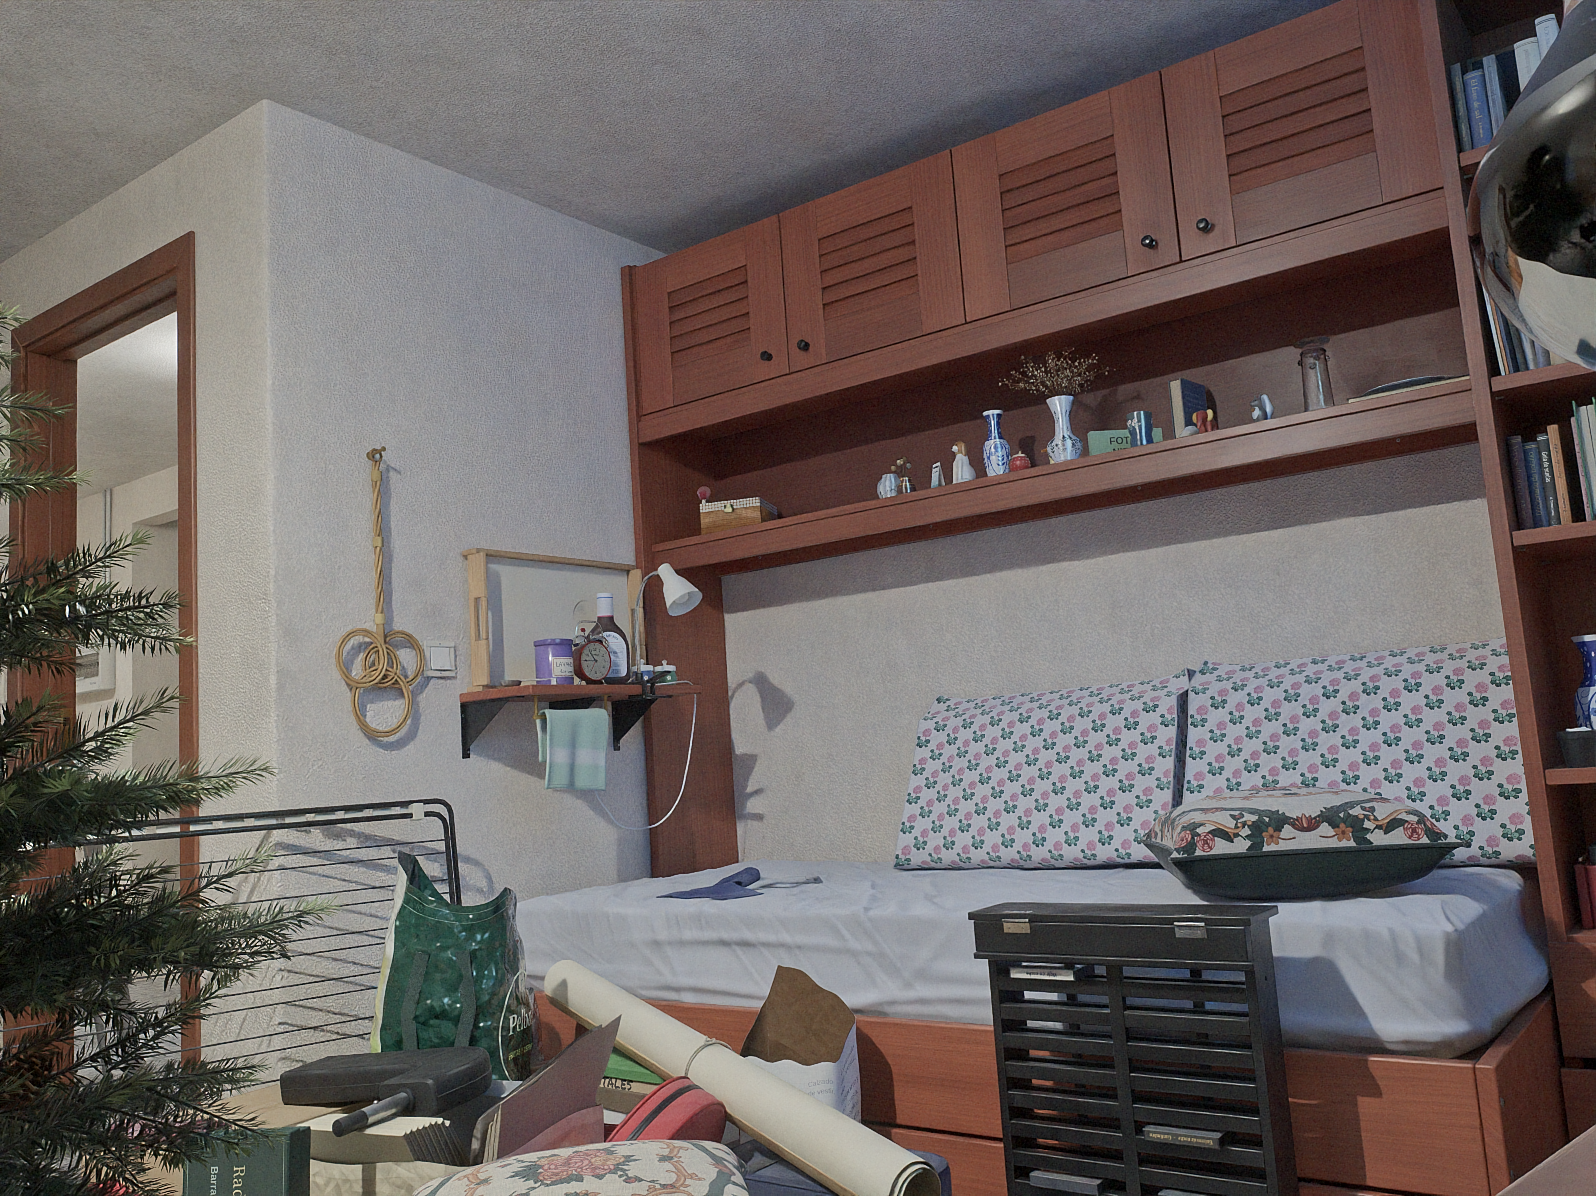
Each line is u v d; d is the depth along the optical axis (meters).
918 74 2.957
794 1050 2.344
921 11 2.705
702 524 3.556
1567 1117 2.088
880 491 3.249
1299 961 1.942
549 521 3.378
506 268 3.375
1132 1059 2.050
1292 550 2.869
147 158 3.103
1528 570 2.365
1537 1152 1.902
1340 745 2.556
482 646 3.063
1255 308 2.940
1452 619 2.669
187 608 2.900
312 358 2.879
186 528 2.925
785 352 3.346
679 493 3.739
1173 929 1.840
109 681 6.154
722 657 3.795
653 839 3.494
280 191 2.870
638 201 3.521
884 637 3.492
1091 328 3.075
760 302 3.407
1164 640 3.029
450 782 3.023
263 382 2.798
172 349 4.431
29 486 1.045
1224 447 2.680
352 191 3.023
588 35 2.710
